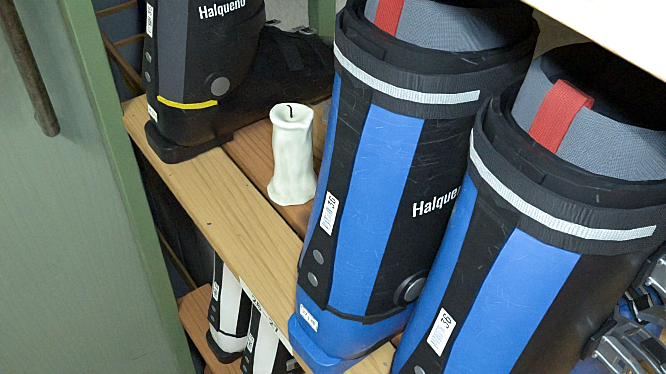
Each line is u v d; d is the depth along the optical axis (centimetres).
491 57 39.1
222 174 76.7
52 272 106.9
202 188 75.0
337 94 43.7
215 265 97.1
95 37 75.3
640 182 31.2
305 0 101.8
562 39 63.4
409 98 39.1
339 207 46.6
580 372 49.3
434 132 41.4
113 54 137.6
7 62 81.7
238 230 70.6
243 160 78.4
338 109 43.3
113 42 140.4
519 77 37.3
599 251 32.7
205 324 114.4
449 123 41.2
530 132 32.9
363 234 46.9
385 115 40.8
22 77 79.0
